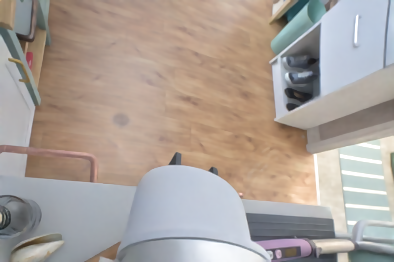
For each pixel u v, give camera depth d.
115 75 1.090
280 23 1.626
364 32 1.029
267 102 1.465
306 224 0.356
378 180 1.814
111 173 1.026
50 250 0.208
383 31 0.977
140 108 1.114
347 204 1.645
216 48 1.361
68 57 1.018
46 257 0.206
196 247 0.065
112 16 1.127
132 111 1.097
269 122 1.444
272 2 1.616
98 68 1.064
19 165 0.747
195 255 0.063
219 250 0.064
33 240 0.212
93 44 1.070
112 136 1.047
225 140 1.279
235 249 0.065
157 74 1.176
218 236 0.068
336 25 1.135
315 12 1.404
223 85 1.336
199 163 1.194
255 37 1.512
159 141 1.127
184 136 1.182
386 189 1.834
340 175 1.665
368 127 1.237
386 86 1.071
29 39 0.622
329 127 1.428
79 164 0.981
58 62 0.998
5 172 0.602
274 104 1.490
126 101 1.093
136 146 1.082
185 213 0.088
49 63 0.983
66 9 1.043
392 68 0.958
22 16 0.633
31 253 0.194
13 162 0.678
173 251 0.066
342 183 1.658
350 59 1.052
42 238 0.217
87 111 1.020
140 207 0.099
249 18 1.513
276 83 1.487
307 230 0.355
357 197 1.697
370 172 1.795
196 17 1.337
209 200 0.095
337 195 1.621
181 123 1.186
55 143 0.955
